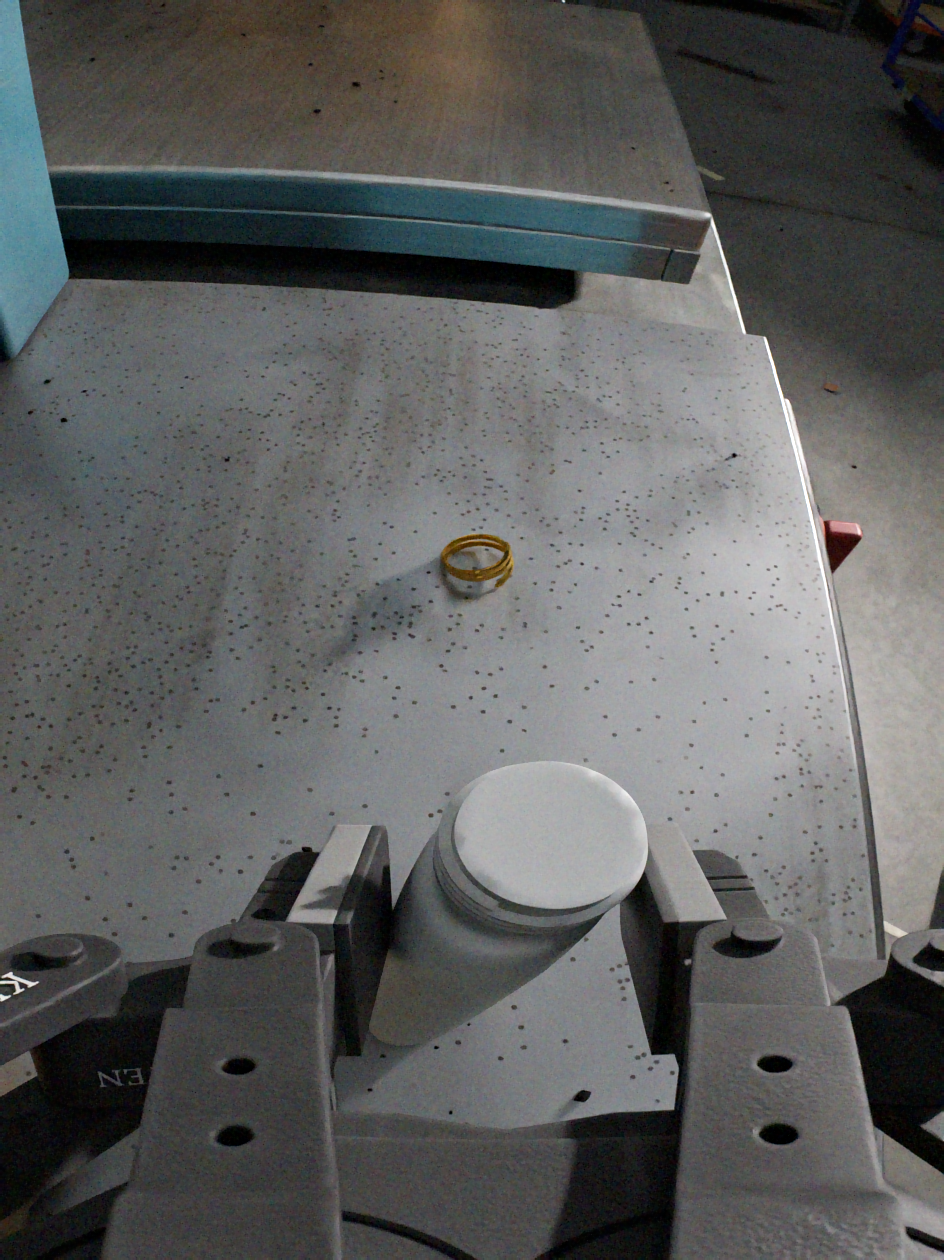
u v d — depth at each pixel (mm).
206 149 452
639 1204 53
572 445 335
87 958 87
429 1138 62
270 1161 51
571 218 461
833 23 3349
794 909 241
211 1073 61
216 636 274
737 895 113
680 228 462
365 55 558
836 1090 57
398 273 519
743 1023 68
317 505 307
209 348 349
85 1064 83
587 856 109
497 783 113
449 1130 63
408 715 265
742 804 259
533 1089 207
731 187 2086
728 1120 55
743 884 117
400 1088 204
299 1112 57
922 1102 81
